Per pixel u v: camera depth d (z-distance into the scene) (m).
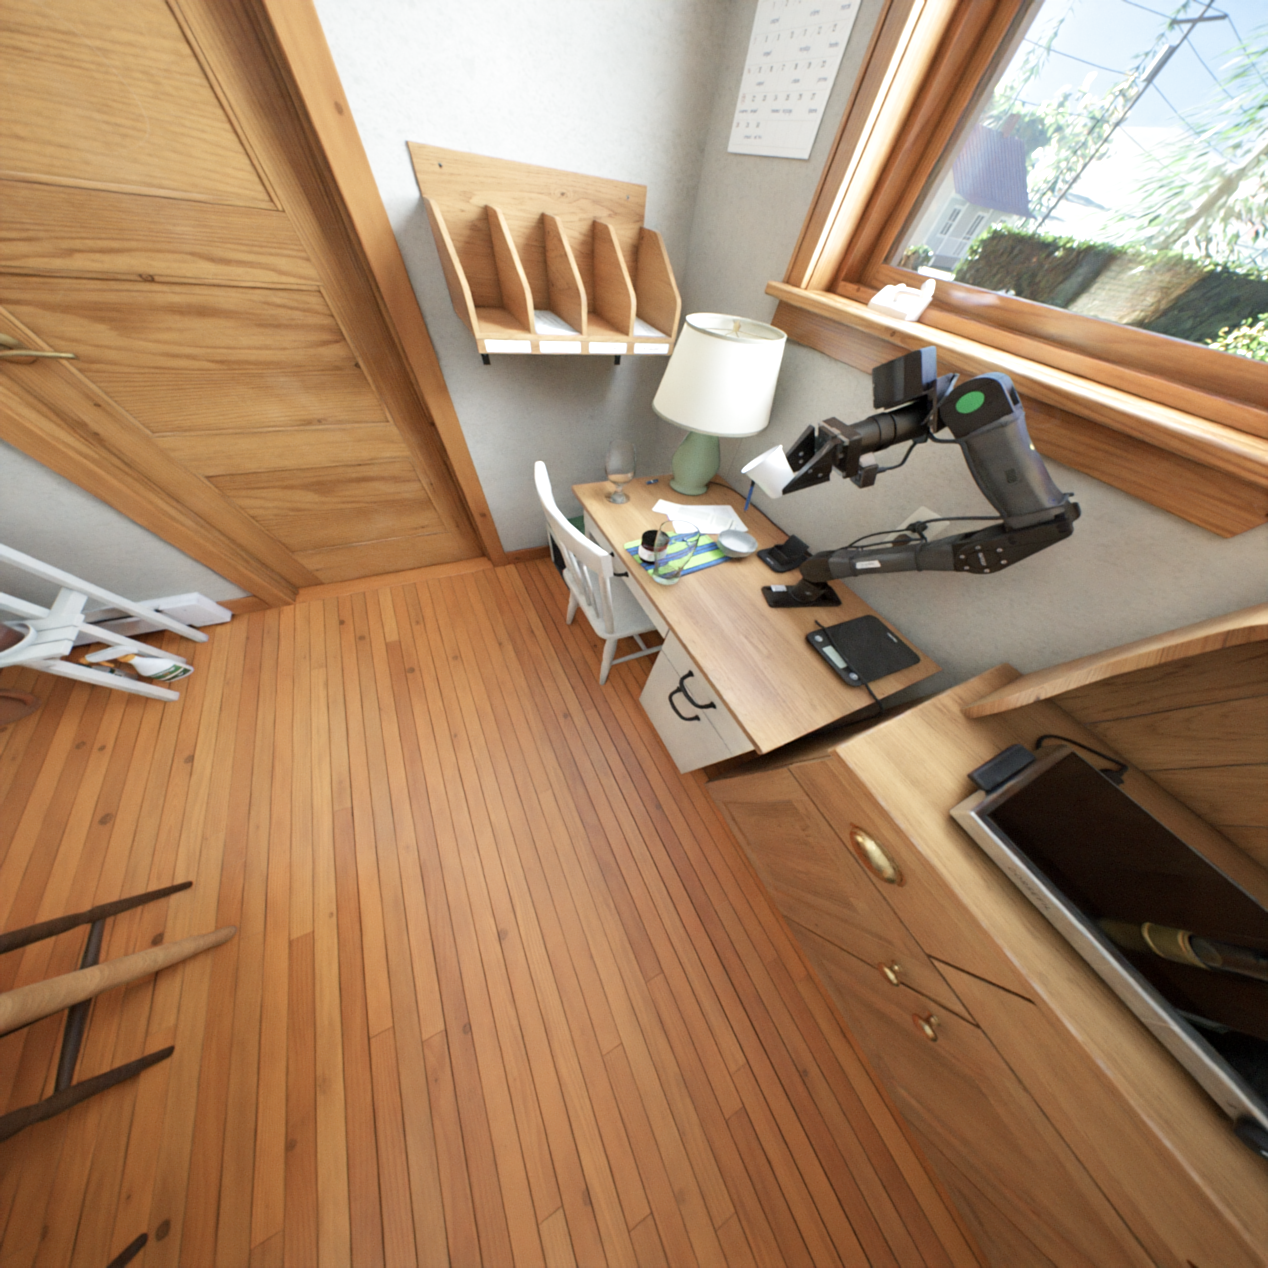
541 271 0.878
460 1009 0.837
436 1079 0.770
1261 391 0.424
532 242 0.829
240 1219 0.648
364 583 1.579
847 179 0.601
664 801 1.172
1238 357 0.429
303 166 0.681
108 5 0.518
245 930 0.875
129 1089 0.717
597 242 0.854
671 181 0.835
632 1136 0.755
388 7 0.554
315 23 0.538
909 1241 0.717
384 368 0.987
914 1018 0.541
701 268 0.941
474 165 0.706
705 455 0.936
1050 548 0.555
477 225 0.775
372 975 0.854
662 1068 0.818
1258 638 0.344
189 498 1.078
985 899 0.406
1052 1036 0.378
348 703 1.247
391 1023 0.811
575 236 0.848
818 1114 0.804
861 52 0.537
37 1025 0.752
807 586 0.779
